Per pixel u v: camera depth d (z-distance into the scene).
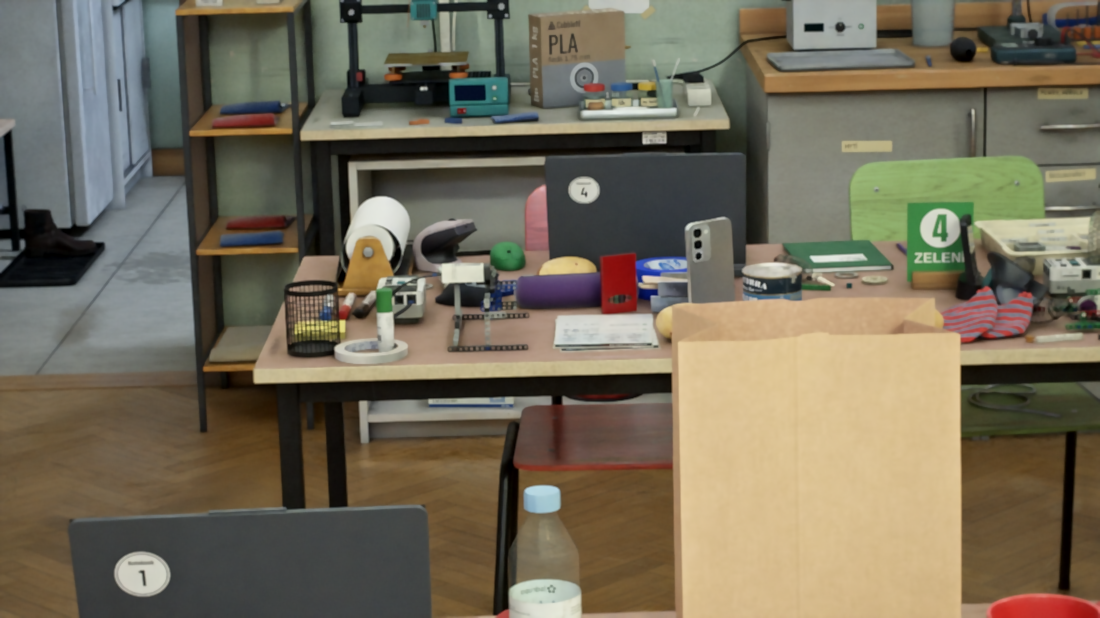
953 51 5.724
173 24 9.513
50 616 4.895
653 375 3.803
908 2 6.343
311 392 3.810
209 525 2.344
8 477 5.809
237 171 6.439
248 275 6.498
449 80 5.855
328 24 6.357
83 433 6.153
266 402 6.385
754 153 6.100
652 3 6.345
